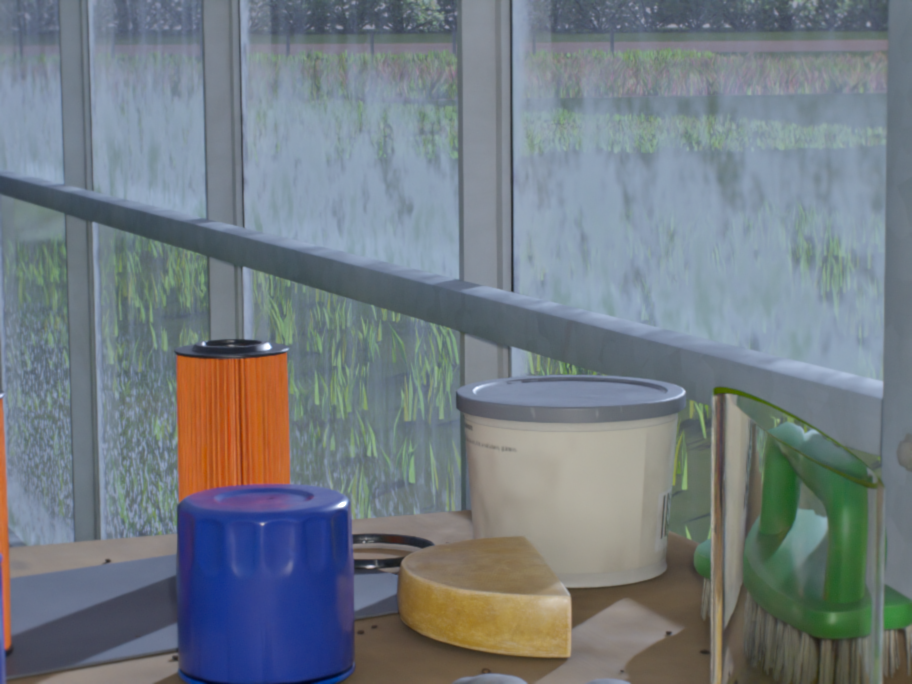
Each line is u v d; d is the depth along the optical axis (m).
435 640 1.073
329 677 0.991
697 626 1.095
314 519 0.978
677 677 1.006
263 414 1.174
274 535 0.971
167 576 1.201
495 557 1.107
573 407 1.153
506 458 1.172
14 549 1.280
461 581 1.058
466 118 1.870
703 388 1.415
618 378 1.252
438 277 1.906
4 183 3.631
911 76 1.132
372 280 1.990
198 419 1.171
